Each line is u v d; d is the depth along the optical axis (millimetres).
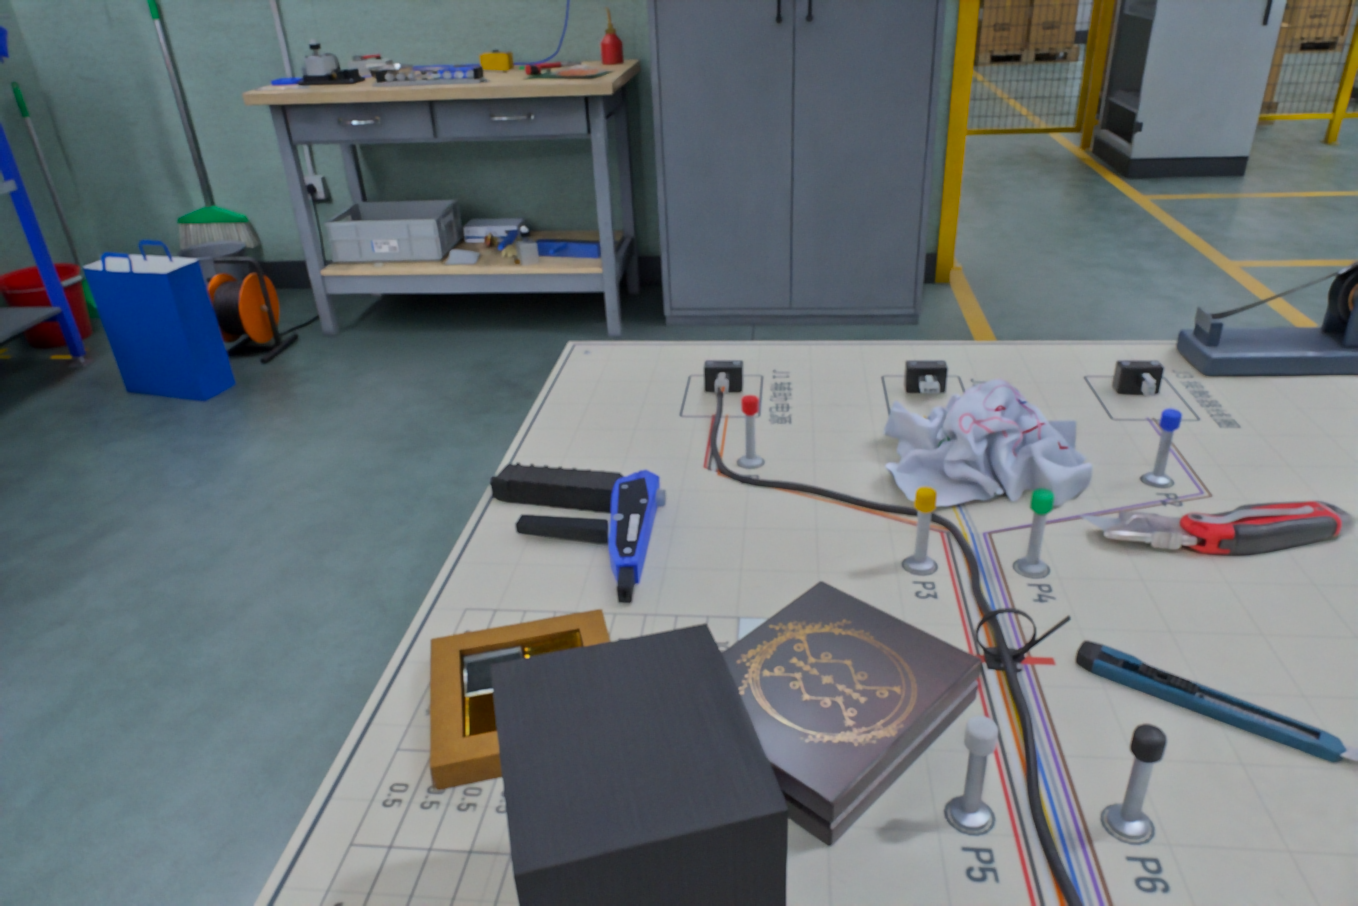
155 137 3750
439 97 2958
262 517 2352
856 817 436
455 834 441
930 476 707
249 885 1414
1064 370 871
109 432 2823
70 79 3675
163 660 1882
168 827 1516
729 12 2893
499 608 591
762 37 2917
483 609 591
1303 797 439
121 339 2972
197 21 3522
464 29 3438
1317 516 608
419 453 2618
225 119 3686
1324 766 455
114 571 2169
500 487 699
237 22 3508
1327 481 682
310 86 3101
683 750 338
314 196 3758
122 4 3521
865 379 872
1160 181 4978
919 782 456
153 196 3869
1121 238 4113
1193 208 4487
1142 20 5317
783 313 3336
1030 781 447
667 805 318
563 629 543
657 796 321
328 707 1744
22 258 3626
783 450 758
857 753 437
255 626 1966
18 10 3571
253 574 2134
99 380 3185
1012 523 651
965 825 430
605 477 691
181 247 3902
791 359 921
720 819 314
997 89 8053
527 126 3027
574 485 683
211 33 3537
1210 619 553
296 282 3973
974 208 4661
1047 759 466
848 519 664
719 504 689
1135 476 699
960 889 405
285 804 1547
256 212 3856
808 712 462
